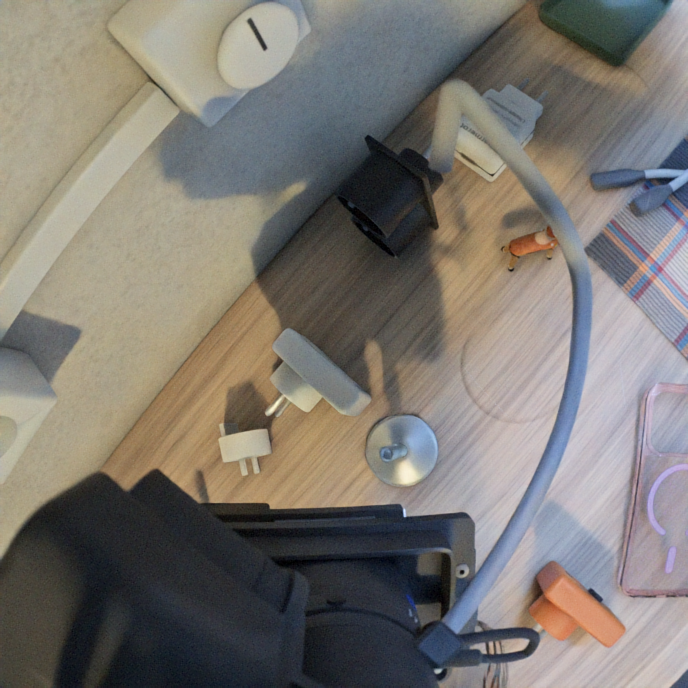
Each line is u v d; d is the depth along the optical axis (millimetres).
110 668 77
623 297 373
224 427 388
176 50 181
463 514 206
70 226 227
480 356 388
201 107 216
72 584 77
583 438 365
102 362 341
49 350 288
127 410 410
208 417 420
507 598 357
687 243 365
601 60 402
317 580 169
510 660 177
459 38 393
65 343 296
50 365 297
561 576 311
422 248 408
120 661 77
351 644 128
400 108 411
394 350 400
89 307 294
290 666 94
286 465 403
